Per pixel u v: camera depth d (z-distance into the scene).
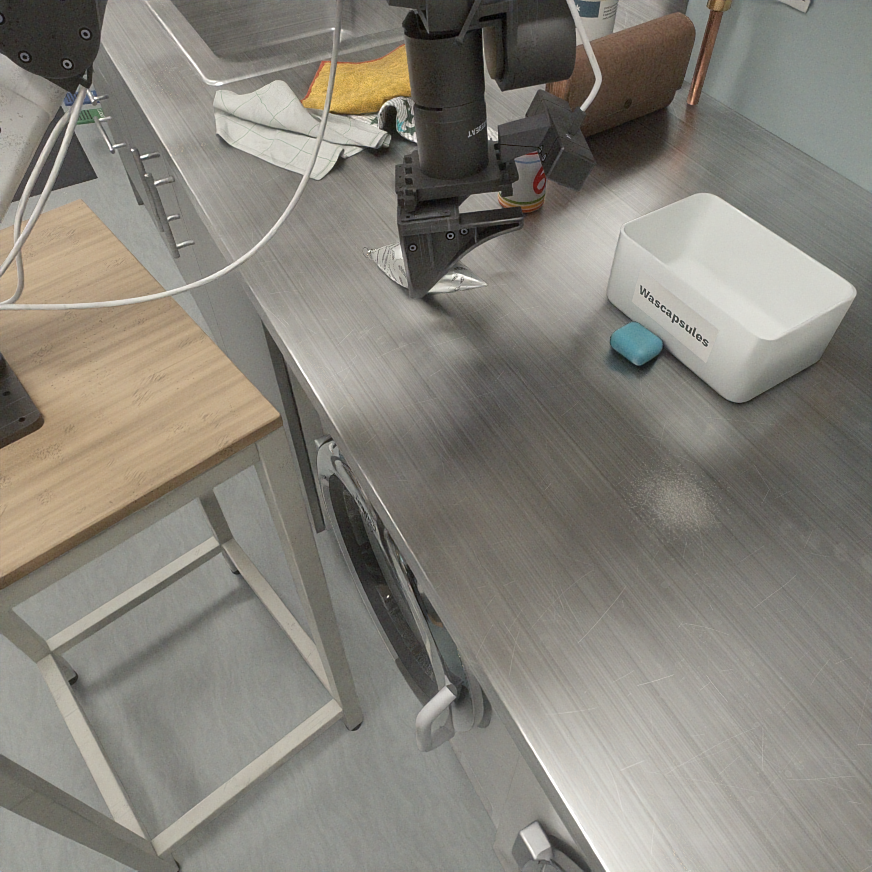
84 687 1.377
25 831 1.223
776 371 0.573
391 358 0.625
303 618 1.462
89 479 0.602
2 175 0.513
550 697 0.442
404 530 0.517
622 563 0.499
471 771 1.193
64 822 0.834
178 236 1.558
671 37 0.803
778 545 0.506
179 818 1.114
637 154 0.827
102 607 1.335
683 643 0.462
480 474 0.547
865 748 0.421
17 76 0.458
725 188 0.783
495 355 0.626
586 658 0.457
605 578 0.492
